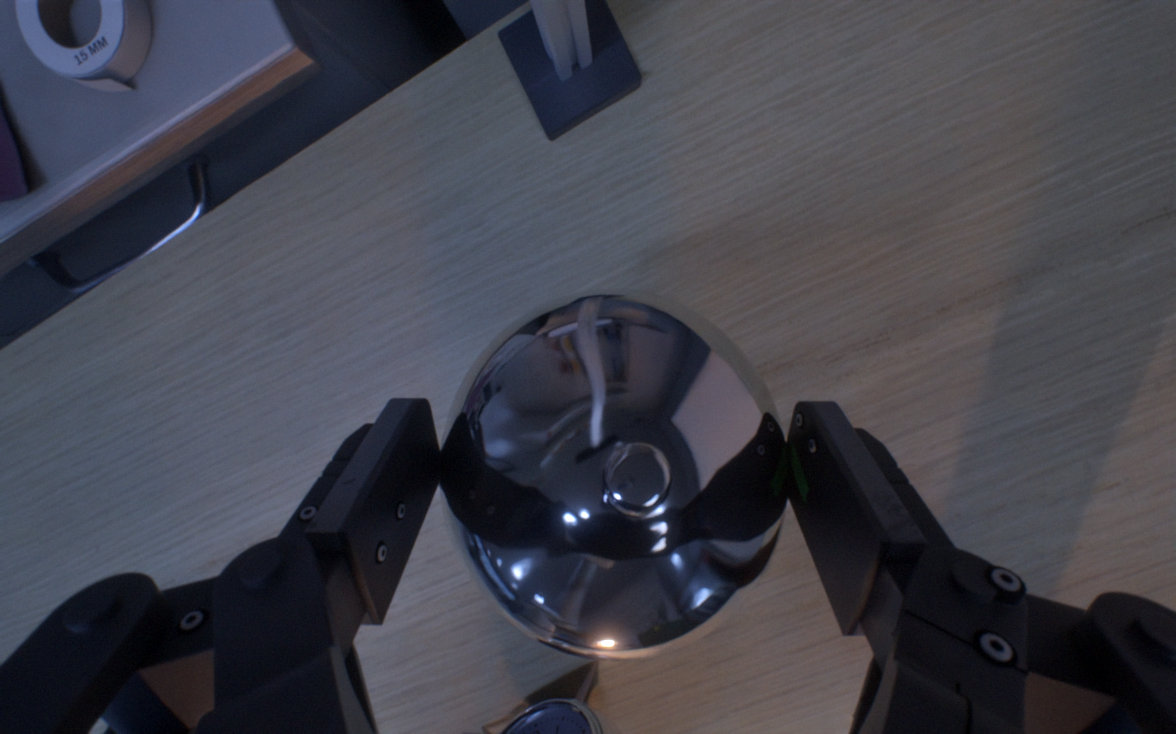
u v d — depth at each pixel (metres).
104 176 0.305
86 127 0.298
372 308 0.309
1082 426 0.290
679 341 0.097
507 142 0.291
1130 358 0.283
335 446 0.323
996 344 0.287
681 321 0.101
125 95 0.294
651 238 0.293
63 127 0.299
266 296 0.313
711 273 0.293
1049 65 0.267
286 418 0.322
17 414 0.335
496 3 0.573
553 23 0.220
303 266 0.309
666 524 0.084
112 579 0.067
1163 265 0.276
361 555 0.078
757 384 0.102
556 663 0.332
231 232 0.309
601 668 0.330
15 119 0.301
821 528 0.092
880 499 0.078
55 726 0.052
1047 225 0.277
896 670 0.051
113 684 0.059
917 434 0.297
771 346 0.296
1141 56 0.264
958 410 0.293
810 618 0.316
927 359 0.291
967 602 0.062
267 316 0.314
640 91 0.283
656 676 0.328
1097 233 0.276
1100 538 0.297
